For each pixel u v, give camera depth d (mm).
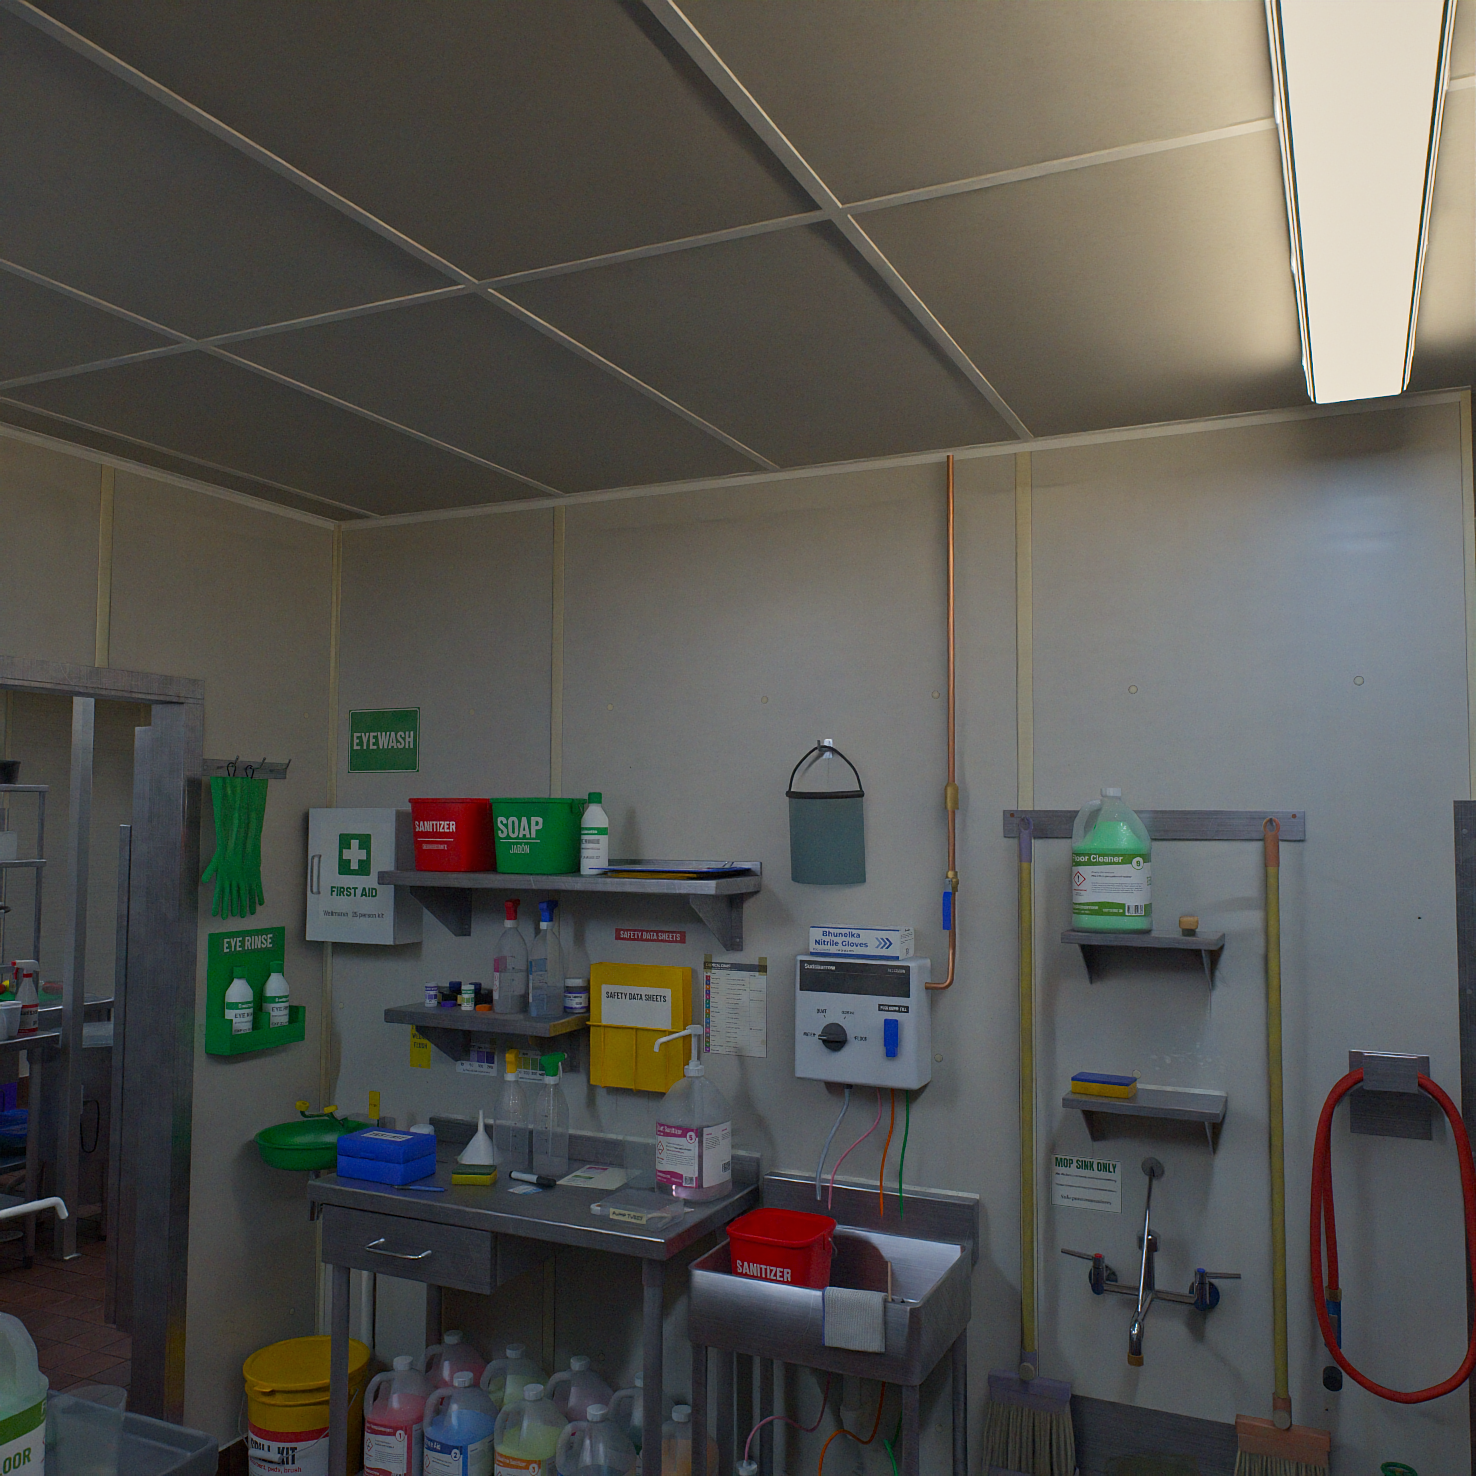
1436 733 2530
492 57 1451
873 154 1657
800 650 3115
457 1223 2877
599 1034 3217
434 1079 3505
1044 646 2865
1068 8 1358
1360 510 2609
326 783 3697
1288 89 1335
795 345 2328
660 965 3205
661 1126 2957
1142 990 2737
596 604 3367
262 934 3461
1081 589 2837
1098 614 2819
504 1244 2897
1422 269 1807
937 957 2930
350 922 3499
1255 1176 2625
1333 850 2596
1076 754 2823
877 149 1645
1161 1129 2706
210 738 3324
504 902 3439
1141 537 2789
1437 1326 2475
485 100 1538
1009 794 2880
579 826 3262
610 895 3302
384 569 3675
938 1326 2567
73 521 2979
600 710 3345
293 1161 3238
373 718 3660
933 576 2983
